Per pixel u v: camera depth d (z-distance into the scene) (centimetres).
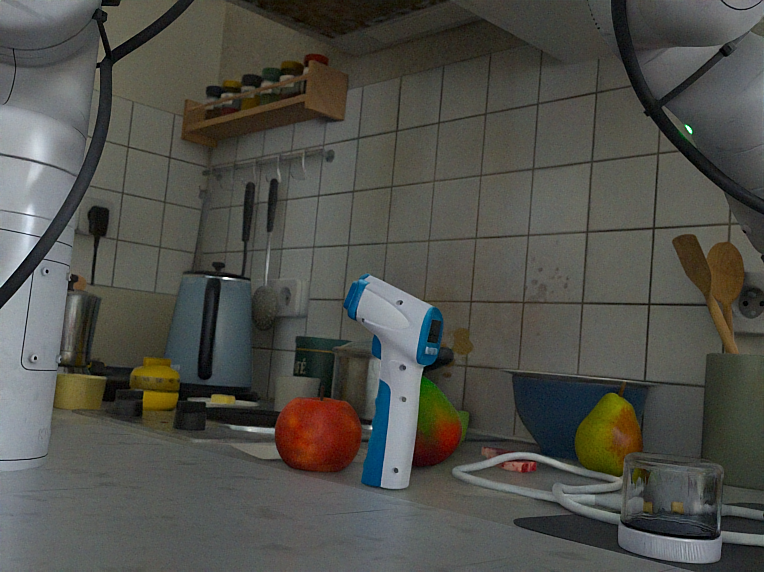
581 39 113.3
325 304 156.0
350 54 161.2
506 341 125.0
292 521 39.2
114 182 176.6
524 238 125.0
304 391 130.5
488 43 136.1
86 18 49.3
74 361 117.3
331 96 156.4
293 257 164.8
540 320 121.1
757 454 85.4
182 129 184.4
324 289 156.8
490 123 132.6
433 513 44.6
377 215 148.8
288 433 69.2
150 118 182.4
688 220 106.7
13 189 46.3
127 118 178.6
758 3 40.1
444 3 131.7
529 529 52.2
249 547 33.3
